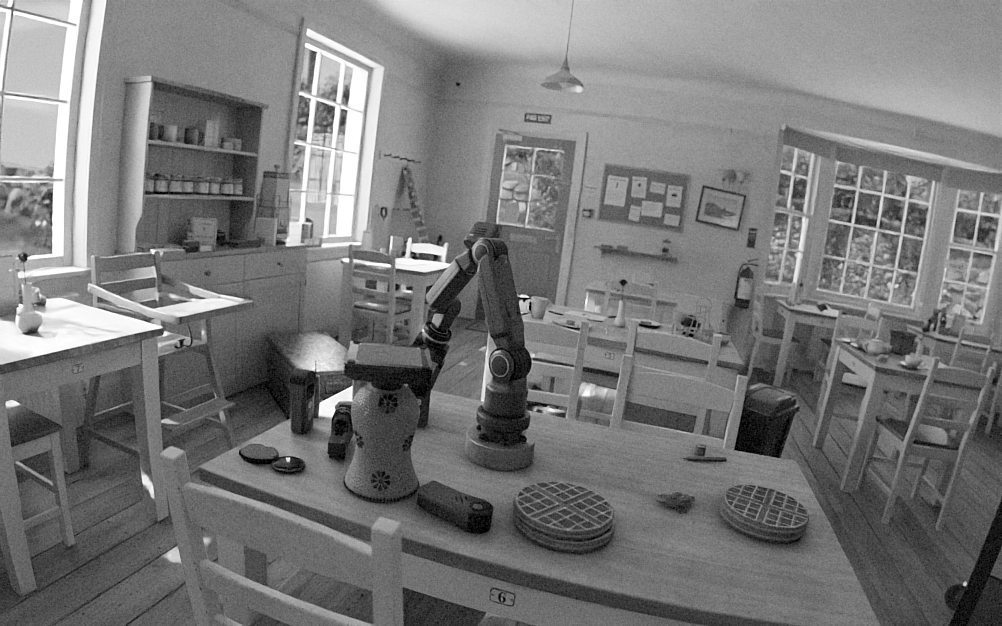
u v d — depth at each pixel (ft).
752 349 18.765
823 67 13.328
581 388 14.301
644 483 3.800
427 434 4.195
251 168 10.805
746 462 4.320
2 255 5.306
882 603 6.211
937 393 8.773
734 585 2.683
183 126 9.374
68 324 5.462
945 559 7.218
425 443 4.033
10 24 5.993
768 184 17.583
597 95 18.619
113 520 6.035
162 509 6.272
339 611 3.470
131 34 7.775
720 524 3.311
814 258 18.801
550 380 10.900
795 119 16.977
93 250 7.987
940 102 13.314
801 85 15.423
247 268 10.402
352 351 3.158
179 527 2.398
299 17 11.842
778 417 9.013
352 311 13.345
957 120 14.405
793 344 16.658
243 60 10.507
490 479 3.618
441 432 4.267
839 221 18.544
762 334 16.902
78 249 7.907
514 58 18.248
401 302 15.211
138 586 5.067
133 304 6.353
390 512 3.058
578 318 9.755
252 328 10.887
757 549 3.041
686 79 17.463
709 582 2.702
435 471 3.627
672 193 18.455
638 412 8.294
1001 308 15.863
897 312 18.263
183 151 9.517
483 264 3.780
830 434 12.743
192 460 7.909
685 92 17.809
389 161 17.588
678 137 18.138
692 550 2.999
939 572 6.868
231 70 10.255
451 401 4.964
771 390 9.785
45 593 4.538
